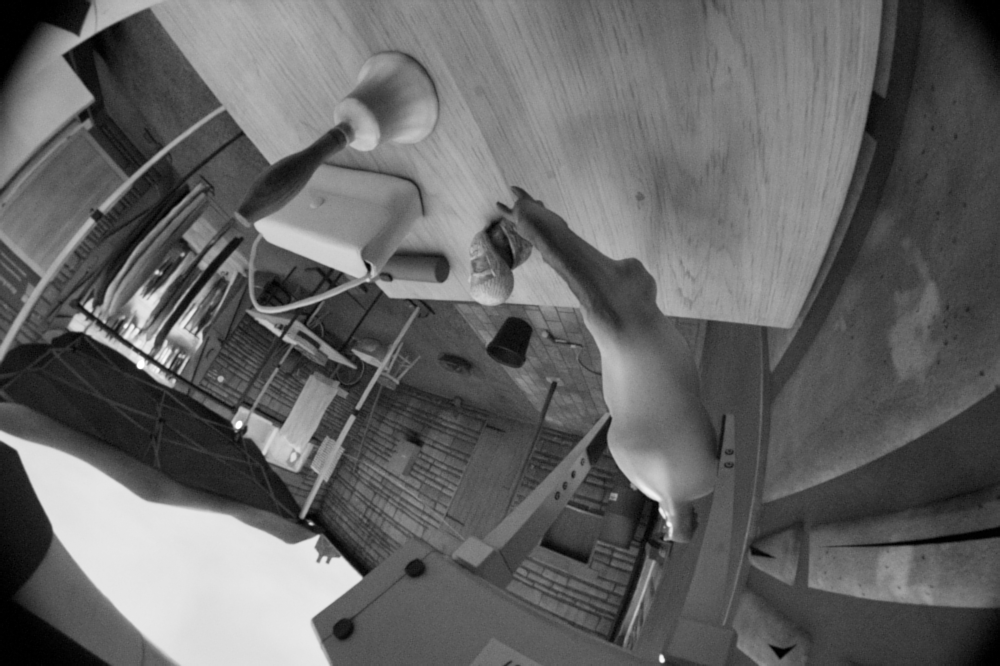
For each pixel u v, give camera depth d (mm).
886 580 54
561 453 4028
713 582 55
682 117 142
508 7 120
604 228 242
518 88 166
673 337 135
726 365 648
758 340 365
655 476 120
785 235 168
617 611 2506
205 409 2356
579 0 106
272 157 302
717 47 100
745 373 430
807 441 177
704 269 230
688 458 112
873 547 70
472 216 290
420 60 163
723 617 205
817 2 55
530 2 114
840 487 120
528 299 376
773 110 111
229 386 3551
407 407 5607
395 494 4587
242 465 2160
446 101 189
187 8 114
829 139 104
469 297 428
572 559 3148
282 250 2687
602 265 139
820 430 159
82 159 884
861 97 75
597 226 244
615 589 2764
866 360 114
